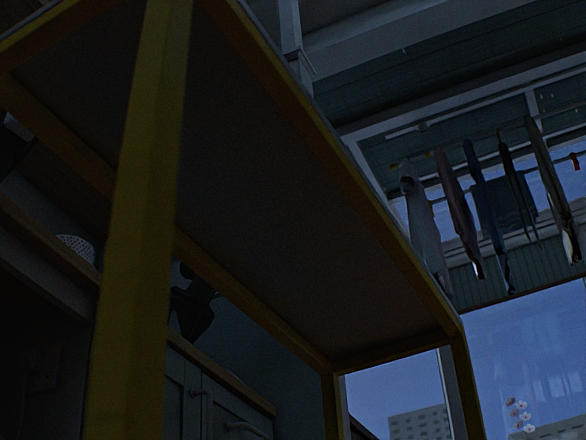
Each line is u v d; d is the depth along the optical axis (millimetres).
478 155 3899
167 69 488
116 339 348
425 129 3551
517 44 3292
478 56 3351
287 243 1058
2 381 1066
